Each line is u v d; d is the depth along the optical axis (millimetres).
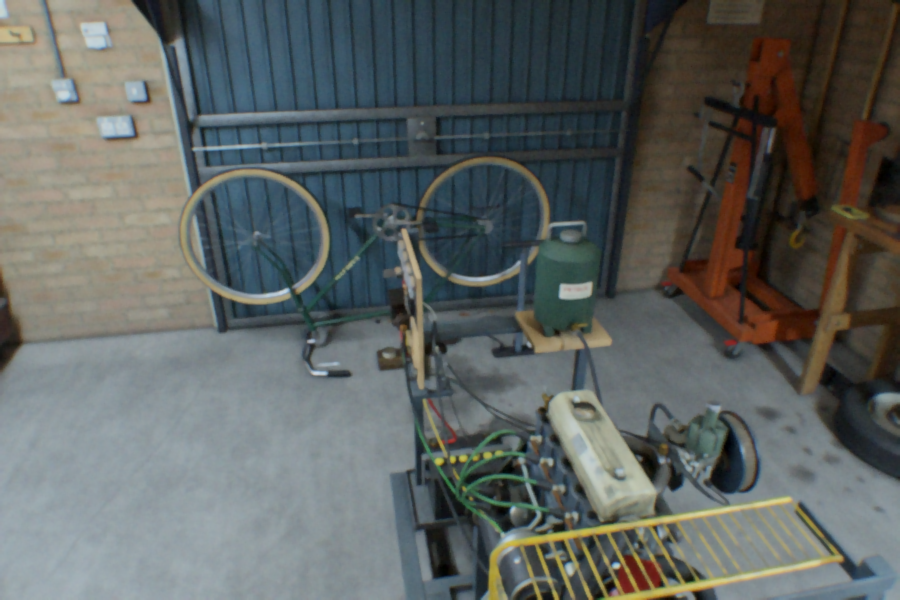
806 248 3375
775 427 2584
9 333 3024
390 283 3379
